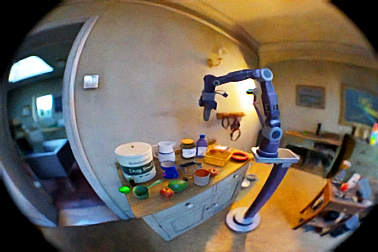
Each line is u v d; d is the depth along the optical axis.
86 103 0.441
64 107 0.345
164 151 0.677
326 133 1.094
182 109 0.869
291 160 0.436
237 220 0.679
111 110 0.551
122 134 0.625
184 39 0.694
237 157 0.781
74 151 0.417
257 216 0.718
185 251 0.378
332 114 1.098
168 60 0.685
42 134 0.969
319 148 1.151
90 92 0.441
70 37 0.231
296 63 1.396
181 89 0.819
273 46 1.243
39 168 0.422
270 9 0.392
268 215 0.718
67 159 0.909
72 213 0.399
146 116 0.704
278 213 0.701
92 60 0.377
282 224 0.521
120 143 0.625
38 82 0.751
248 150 1.957
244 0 0.363
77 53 0.279
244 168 0.828
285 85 1.759
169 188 0.430
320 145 1.321
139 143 0.618
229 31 0.989
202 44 0.814
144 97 0.664
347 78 0.608
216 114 1.133
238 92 1.316
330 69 0.858
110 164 0.593
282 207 0.773
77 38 0.222
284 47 1.118
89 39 0.289
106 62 0.439
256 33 1.027
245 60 1.314
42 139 0.960
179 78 0.783
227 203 0.900
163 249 0.378
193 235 0.583
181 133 0.915
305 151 1.595
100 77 0.452
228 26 0.919
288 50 1.110
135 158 0.467
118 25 0.351
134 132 0.674
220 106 1.146
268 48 1.343
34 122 0.916
